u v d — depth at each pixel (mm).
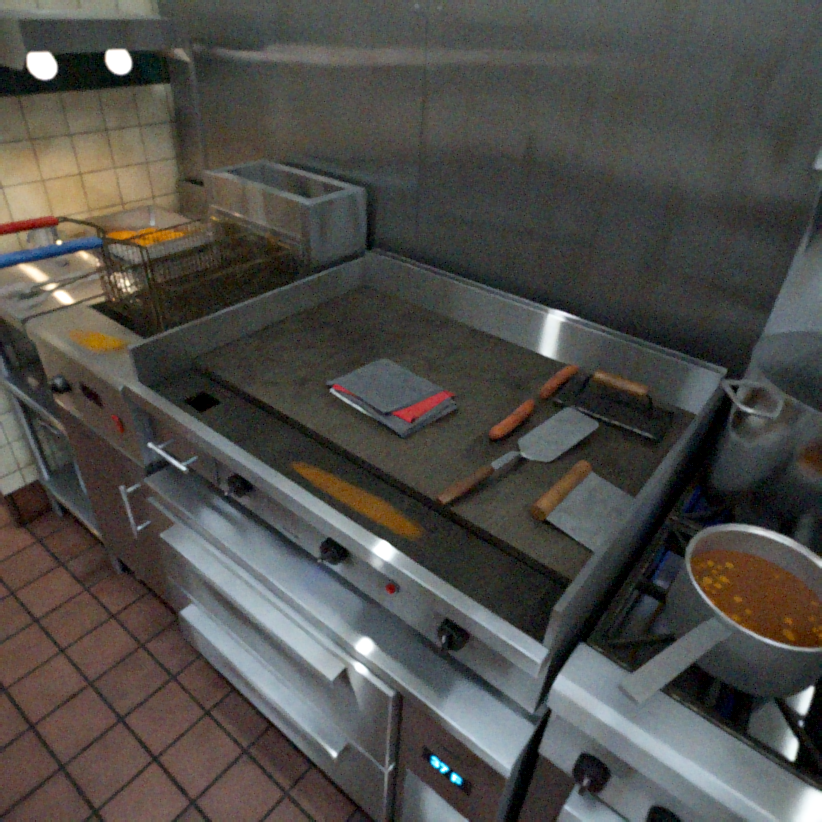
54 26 1296
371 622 1059
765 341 944
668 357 1194
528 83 1212
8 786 1444
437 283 1478
